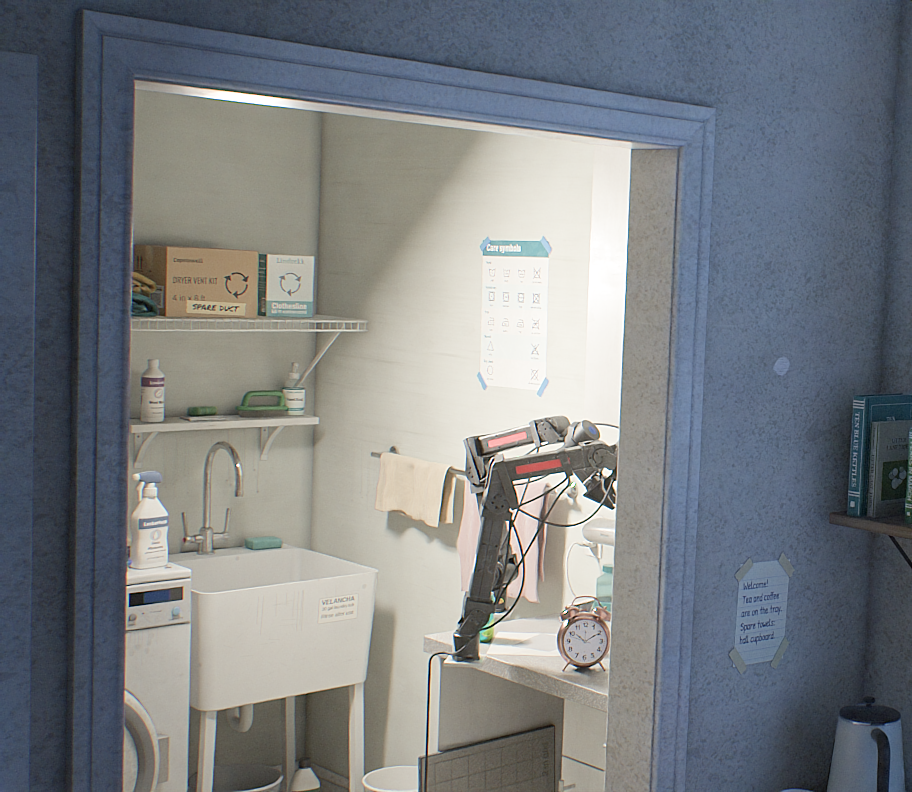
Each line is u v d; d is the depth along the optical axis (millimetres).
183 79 2018
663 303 2734
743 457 2899
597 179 3860
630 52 2602
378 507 4896
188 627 4146
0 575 1730
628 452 2802
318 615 4674
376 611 5062
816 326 3022
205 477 4917
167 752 4101
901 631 3171
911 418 3102
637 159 2767
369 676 5097
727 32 2768
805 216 2969
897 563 3173
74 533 1961
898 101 3141
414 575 4922
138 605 4032
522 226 4535
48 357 1931
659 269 2738
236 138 4973
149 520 4101
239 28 2080
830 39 2978
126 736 4005
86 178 1930
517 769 4071
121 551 2013
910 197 3127
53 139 1912
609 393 3853
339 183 5134
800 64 2920
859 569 3192
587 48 2532
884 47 3102
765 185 2878
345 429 5149
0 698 1742
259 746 5228
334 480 5199
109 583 2007
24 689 1757
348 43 2205
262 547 5054
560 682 3523
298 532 5266
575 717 3554
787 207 2929
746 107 2822
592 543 4342
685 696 2815
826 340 3048
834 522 3024
